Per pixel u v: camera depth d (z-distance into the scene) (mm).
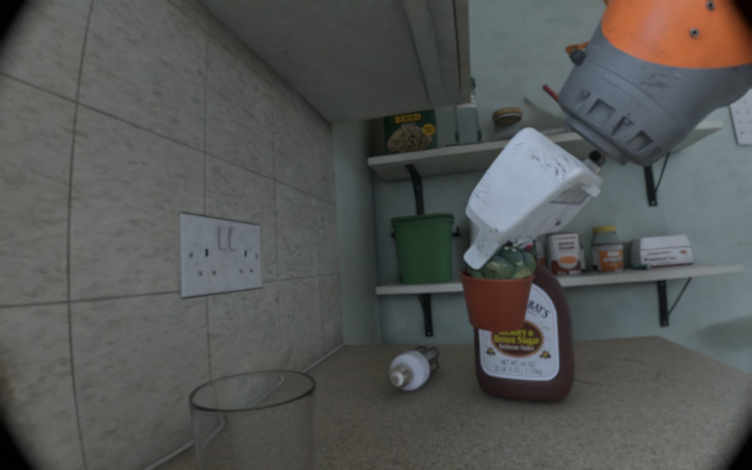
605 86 242
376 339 1057
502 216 243
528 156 236
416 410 406
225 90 444
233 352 419
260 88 527
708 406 316
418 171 1052
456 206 1104
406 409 411
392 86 654
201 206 389
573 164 229
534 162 234
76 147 252
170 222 344
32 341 208
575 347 617
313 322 638
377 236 1157
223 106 438
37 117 222
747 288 884
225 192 432
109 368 264
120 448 260
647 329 949
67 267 240
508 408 390
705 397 339
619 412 344
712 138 937
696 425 286
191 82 383
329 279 726
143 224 312
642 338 622
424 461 294
